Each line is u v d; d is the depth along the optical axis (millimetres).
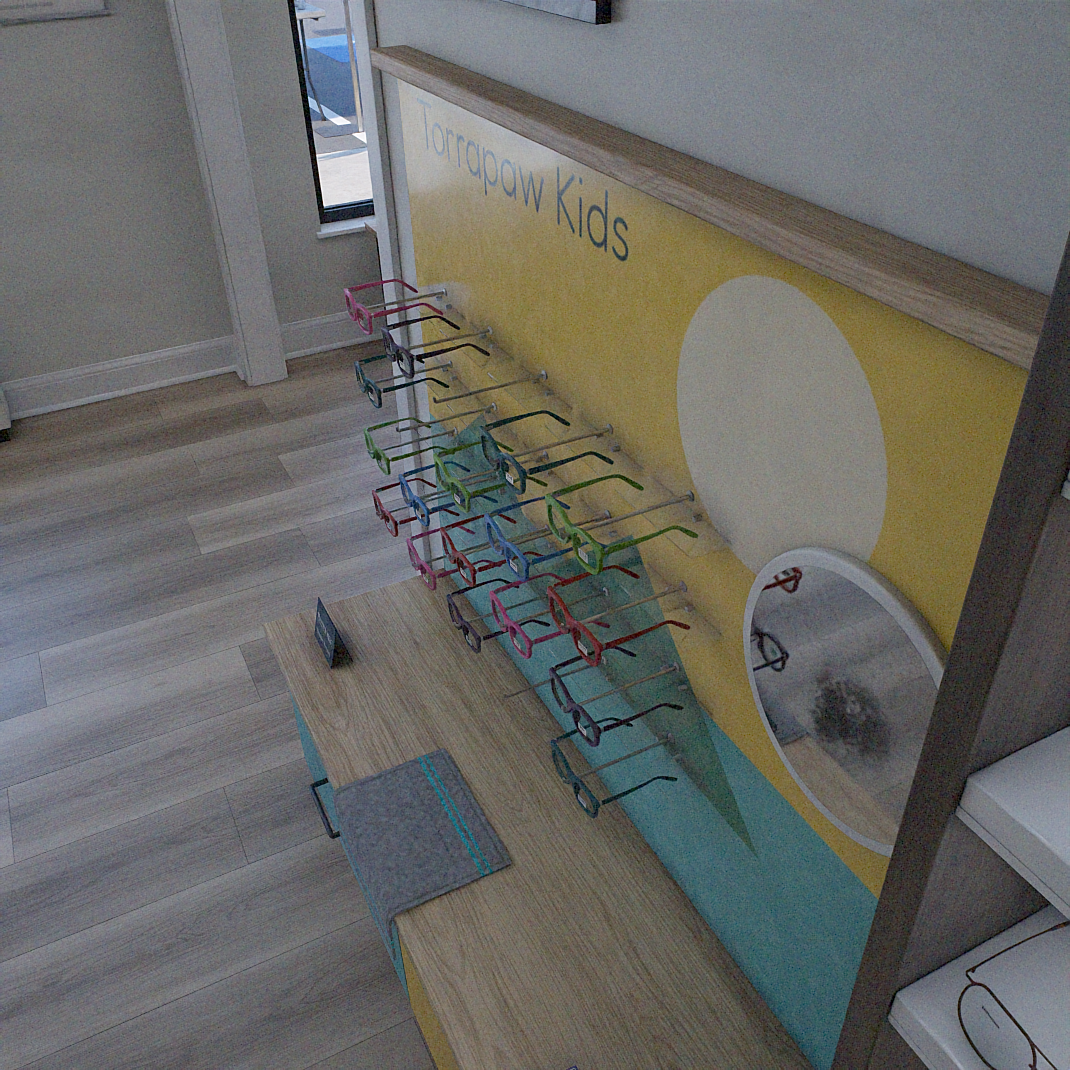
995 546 492
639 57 984
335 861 2030
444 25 1368
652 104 987
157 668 2521
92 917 1939
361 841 1500
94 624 2671
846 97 760
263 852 2053
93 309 3602
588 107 1095
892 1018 703
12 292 3454
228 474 3286
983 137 663
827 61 767
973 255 697
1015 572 486
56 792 2199
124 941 1895
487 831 1508
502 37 1227
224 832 2097
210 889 1984
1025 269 663
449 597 1535
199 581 2814
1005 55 632
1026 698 548
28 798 2187
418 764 1621
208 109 3257
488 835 1502
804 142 813
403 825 1522
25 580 2841
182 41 3129
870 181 762
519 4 1126
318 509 3099
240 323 3671
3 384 3587
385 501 3125
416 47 1476
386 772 1609
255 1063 1699
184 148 3468
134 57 3263
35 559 2923
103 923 1928
